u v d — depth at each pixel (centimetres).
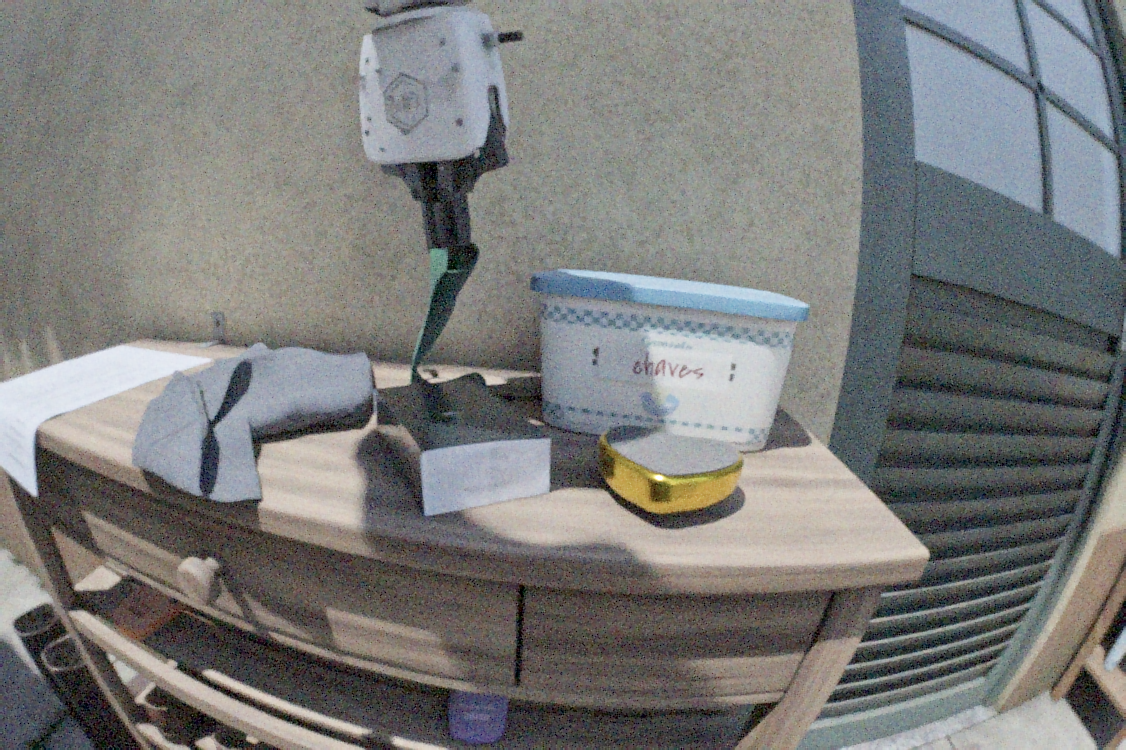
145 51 45.4
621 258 48.8
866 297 50.0
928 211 48.1
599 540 21.6
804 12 40.0
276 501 21.7
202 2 43.5
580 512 24.0
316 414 30.0
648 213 47.6
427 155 29.8
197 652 35.9
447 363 52.8
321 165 48.7
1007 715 61.1
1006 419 53.9
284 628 25.5
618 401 33.1
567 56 44.2
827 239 46.3
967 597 62.8
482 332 51.8
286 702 33.8
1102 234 43.8
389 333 52.6
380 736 32.8
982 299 51.4
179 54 45.6
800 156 44.5
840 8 39.1
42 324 58.3
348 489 24.0
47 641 39.4
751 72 42.8
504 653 24.0
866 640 65.8
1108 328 46.3
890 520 22.8
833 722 69.8
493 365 52.5
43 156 50.3
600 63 44.1
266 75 46.3
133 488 22.6
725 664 23.3
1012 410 52.8
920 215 48.4
